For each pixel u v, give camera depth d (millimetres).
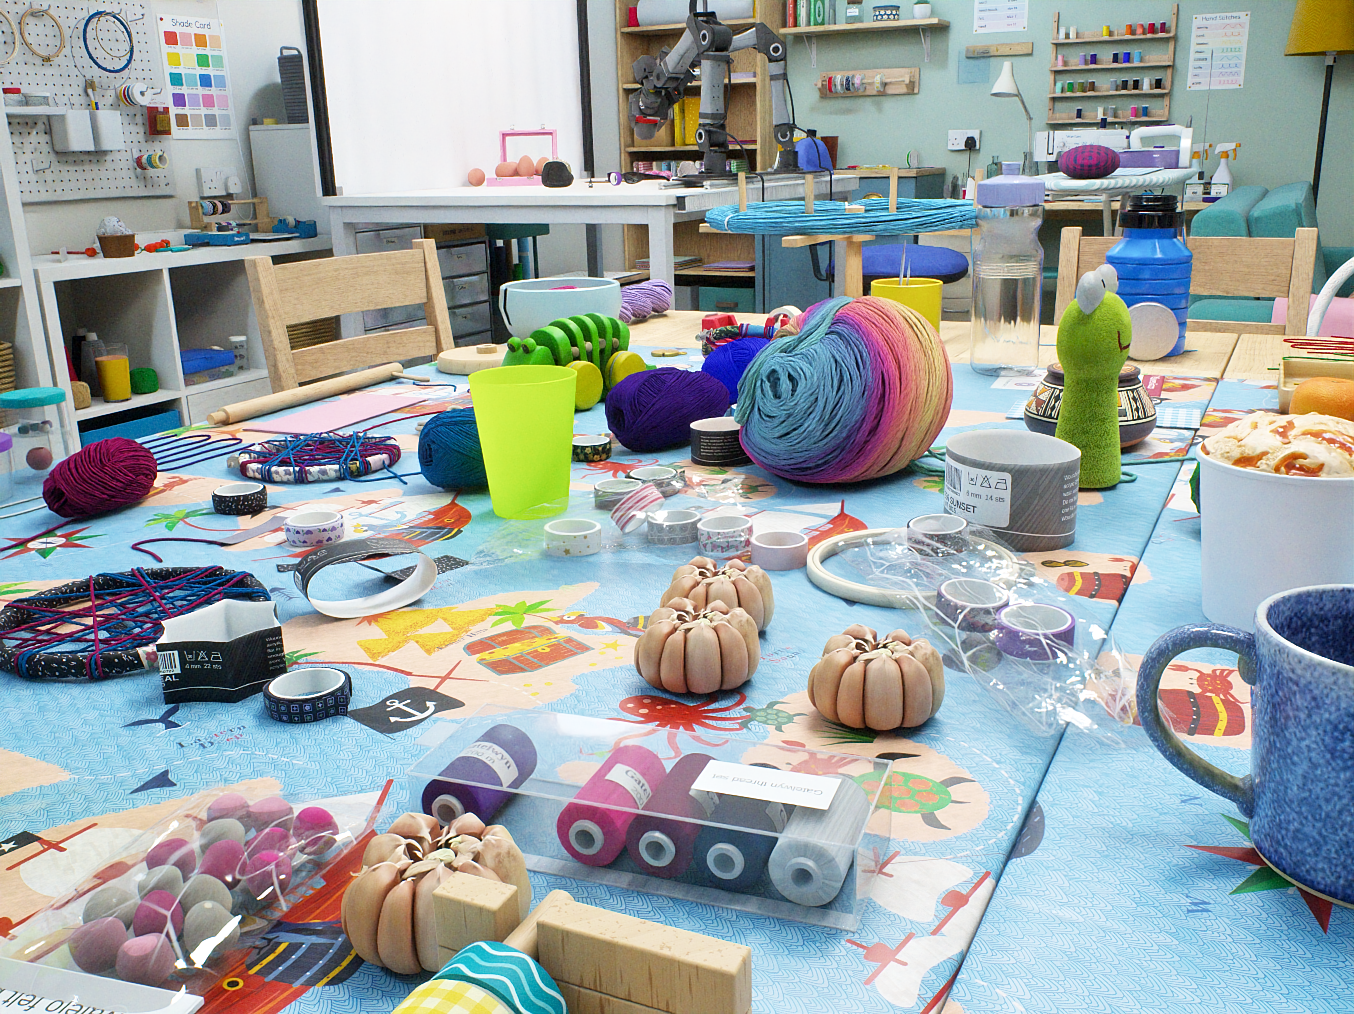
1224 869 442
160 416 3359
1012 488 774
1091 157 3011
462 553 810
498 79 4292
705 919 421
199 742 557
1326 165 5107
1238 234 3083
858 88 5793
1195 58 5215
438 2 3947
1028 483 771
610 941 314
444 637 670
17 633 691
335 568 786
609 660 635
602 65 5936
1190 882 435
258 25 4026
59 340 3053
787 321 1437
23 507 942
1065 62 5432
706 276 6460
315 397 1313
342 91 3596
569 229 5831
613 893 437
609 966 316
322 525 829
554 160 3814
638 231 6369
